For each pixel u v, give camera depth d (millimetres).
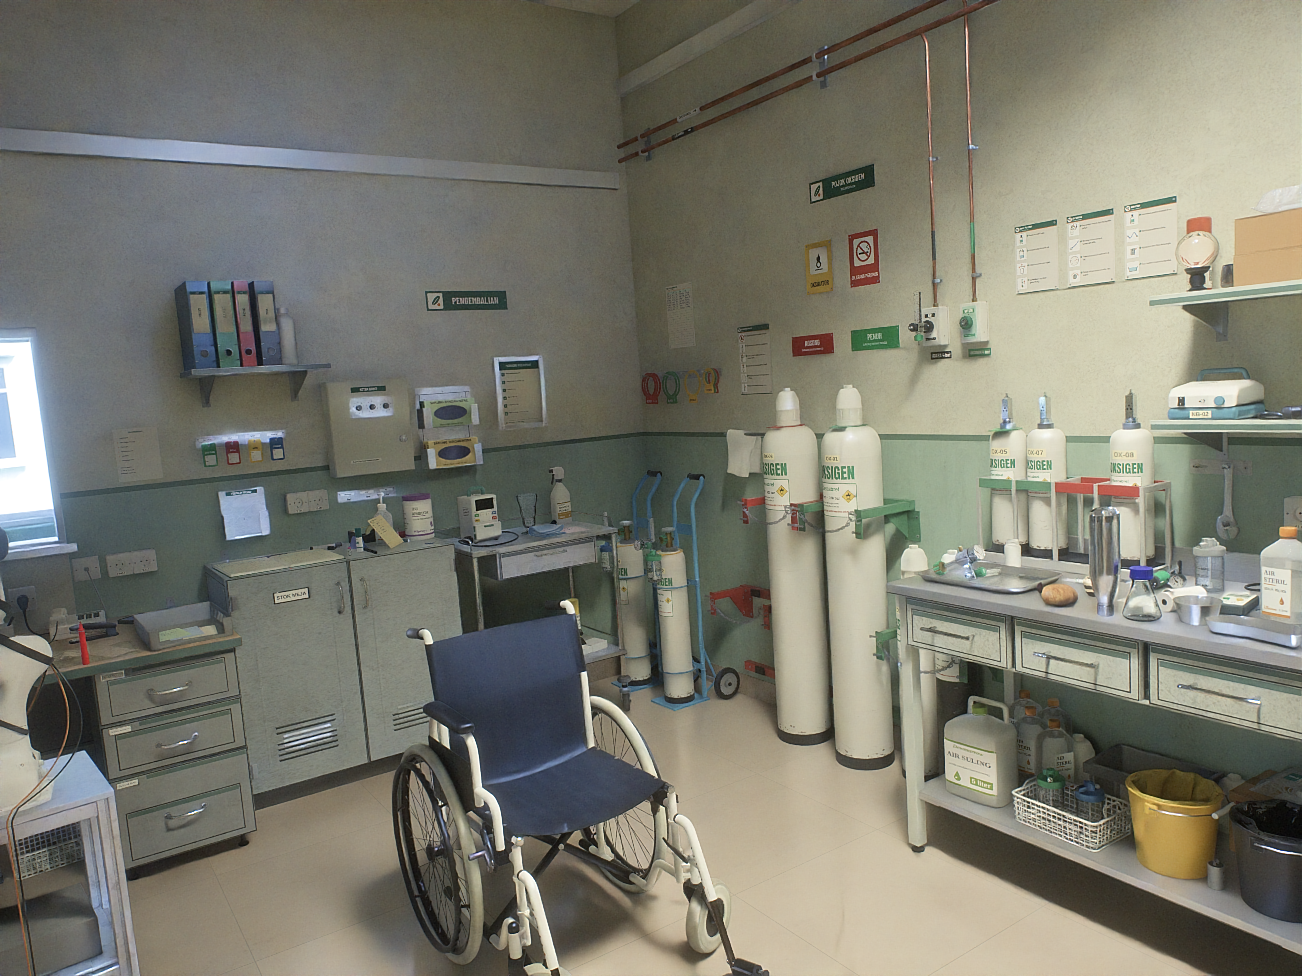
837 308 3706
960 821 3113
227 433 3820
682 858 2395
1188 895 2259
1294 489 2456
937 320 3260
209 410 3778
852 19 3471
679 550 4385
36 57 3397
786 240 3896
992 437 3011
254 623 3480
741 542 4381
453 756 2395
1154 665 2213
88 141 3466
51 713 3474
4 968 2289
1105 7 2707
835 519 3483
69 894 2536
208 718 3160
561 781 2592
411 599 3811
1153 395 2728
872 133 3458
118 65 3540
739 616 4461
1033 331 3019
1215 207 2531
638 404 4914
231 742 3204
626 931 2622
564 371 4662
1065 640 2397
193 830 3154
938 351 3333
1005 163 3028
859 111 3496
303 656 3586
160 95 3622
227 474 3829
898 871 2833
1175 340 2658
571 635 2780
